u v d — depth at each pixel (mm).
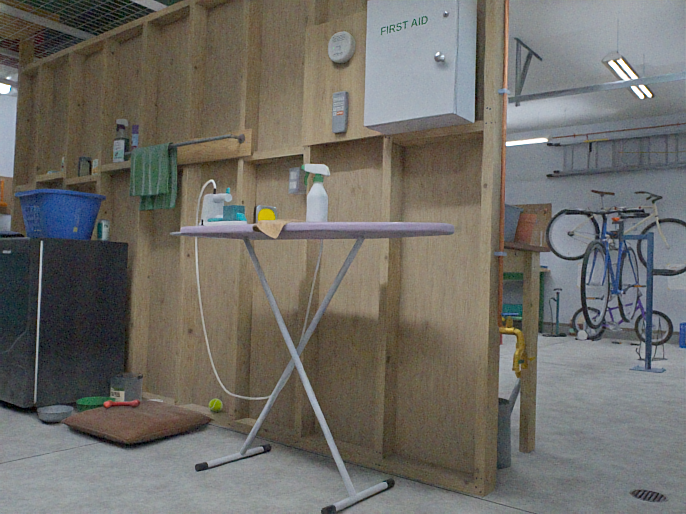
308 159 2525
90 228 3147
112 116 3581
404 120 2065
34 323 2852
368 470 2228
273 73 2798
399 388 2310
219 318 2962
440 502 1933
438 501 1941
